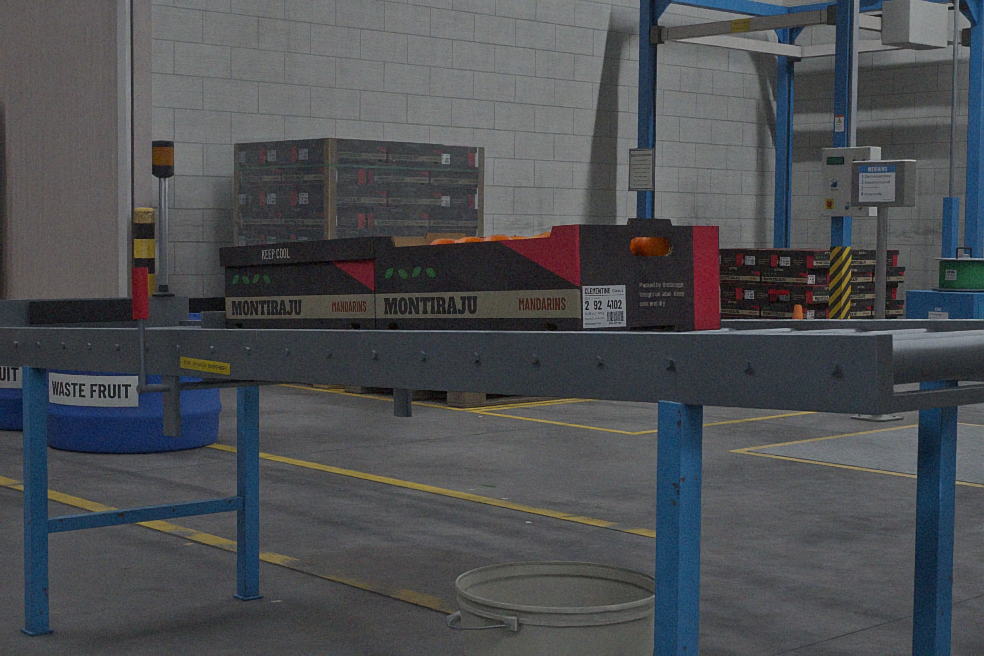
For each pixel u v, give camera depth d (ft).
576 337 6.686
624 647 8.033
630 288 7.514
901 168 24.046
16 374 22.193
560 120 37.931
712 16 41.526
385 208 29.230
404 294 8.353
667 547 6.286
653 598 8.139
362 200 28.875
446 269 8.063
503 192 36.796
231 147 31.686
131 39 30.126
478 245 7.853
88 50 31.284
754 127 42.972
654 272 7.617
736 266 37.687
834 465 19.762
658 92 40.254
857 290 37.272
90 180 31.443
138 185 30.313
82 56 31.474
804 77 43.051
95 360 10.332
